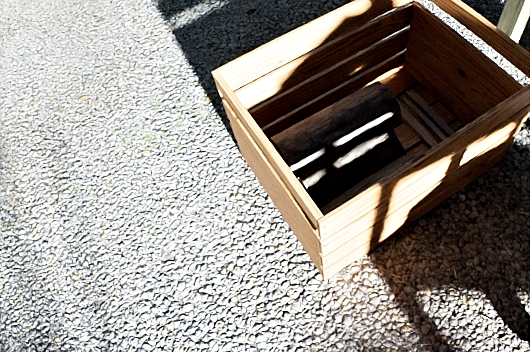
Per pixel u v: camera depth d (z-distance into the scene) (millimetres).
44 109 1202
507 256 794
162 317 833
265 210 928
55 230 976
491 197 865
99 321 844
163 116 1113
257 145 745
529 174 878
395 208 712
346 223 629
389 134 881
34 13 1494
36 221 997
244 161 1002
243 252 884
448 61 887
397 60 1032
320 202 858
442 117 977
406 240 846
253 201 944
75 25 1401
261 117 919
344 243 714
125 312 848
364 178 881
